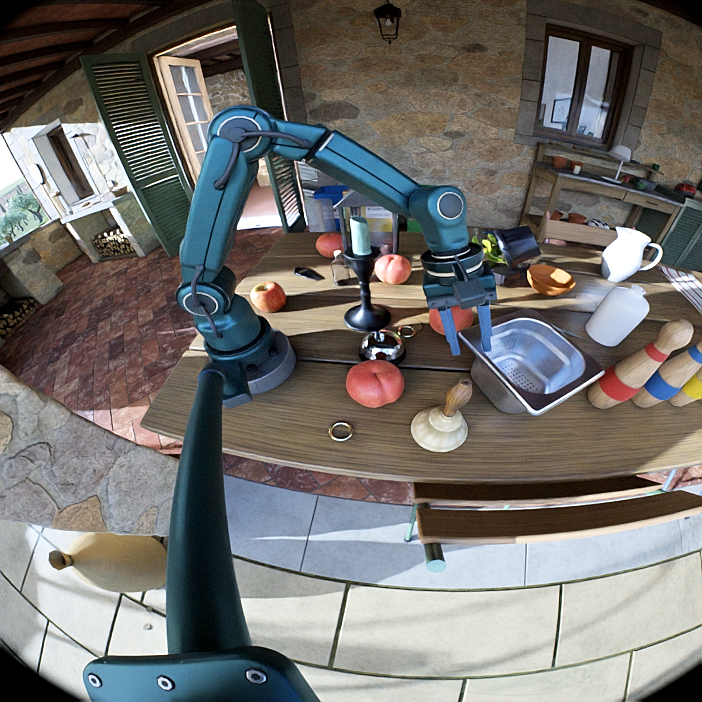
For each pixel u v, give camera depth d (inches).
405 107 67.29
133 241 103.56
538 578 23.44
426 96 62.75
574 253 29.94
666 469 10.87
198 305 11.83
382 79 59.76
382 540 30.93
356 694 12.67
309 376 18.37
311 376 18.36
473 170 82.89
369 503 35.28
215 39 50.96
